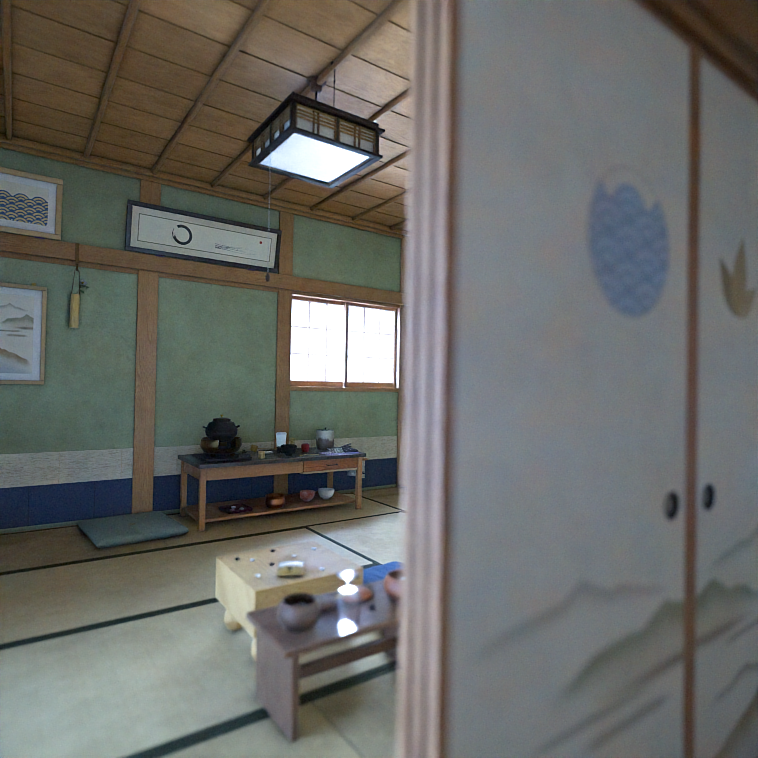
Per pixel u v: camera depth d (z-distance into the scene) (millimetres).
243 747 1501
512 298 862
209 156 3791
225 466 3750
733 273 1355
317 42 2506
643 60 1101
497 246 842
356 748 1506
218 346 4377
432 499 781
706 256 1267
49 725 1581
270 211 4647
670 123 1166
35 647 2040
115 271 3928
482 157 822
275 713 1613
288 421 4731
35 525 3637
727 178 1335
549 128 919
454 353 785
